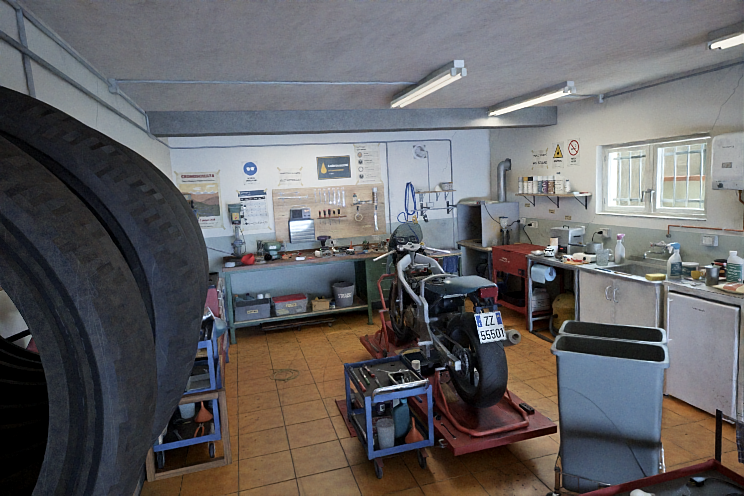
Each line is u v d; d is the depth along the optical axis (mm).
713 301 3259
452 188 6659
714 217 3770
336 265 6424
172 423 3350
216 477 2968
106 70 2827
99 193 576
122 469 440
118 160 617
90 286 414
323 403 3882
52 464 439
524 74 3589
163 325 615
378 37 2461
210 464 3062
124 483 448
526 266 5295
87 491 428
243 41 2406
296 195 6142
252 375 4545
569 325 2829
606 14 2328
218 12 2003
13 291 415
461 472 2872
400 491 2729
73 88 2322
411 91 3738
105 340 419
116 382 425
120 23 2077
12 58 1690
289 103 4231
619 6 2228
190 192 5808
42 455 705
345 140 6271
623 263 4445
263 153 5999
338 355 4939
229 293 5437
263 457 3153
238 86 3432
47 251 397
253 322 5557
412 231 6669
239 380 4445
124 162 627
